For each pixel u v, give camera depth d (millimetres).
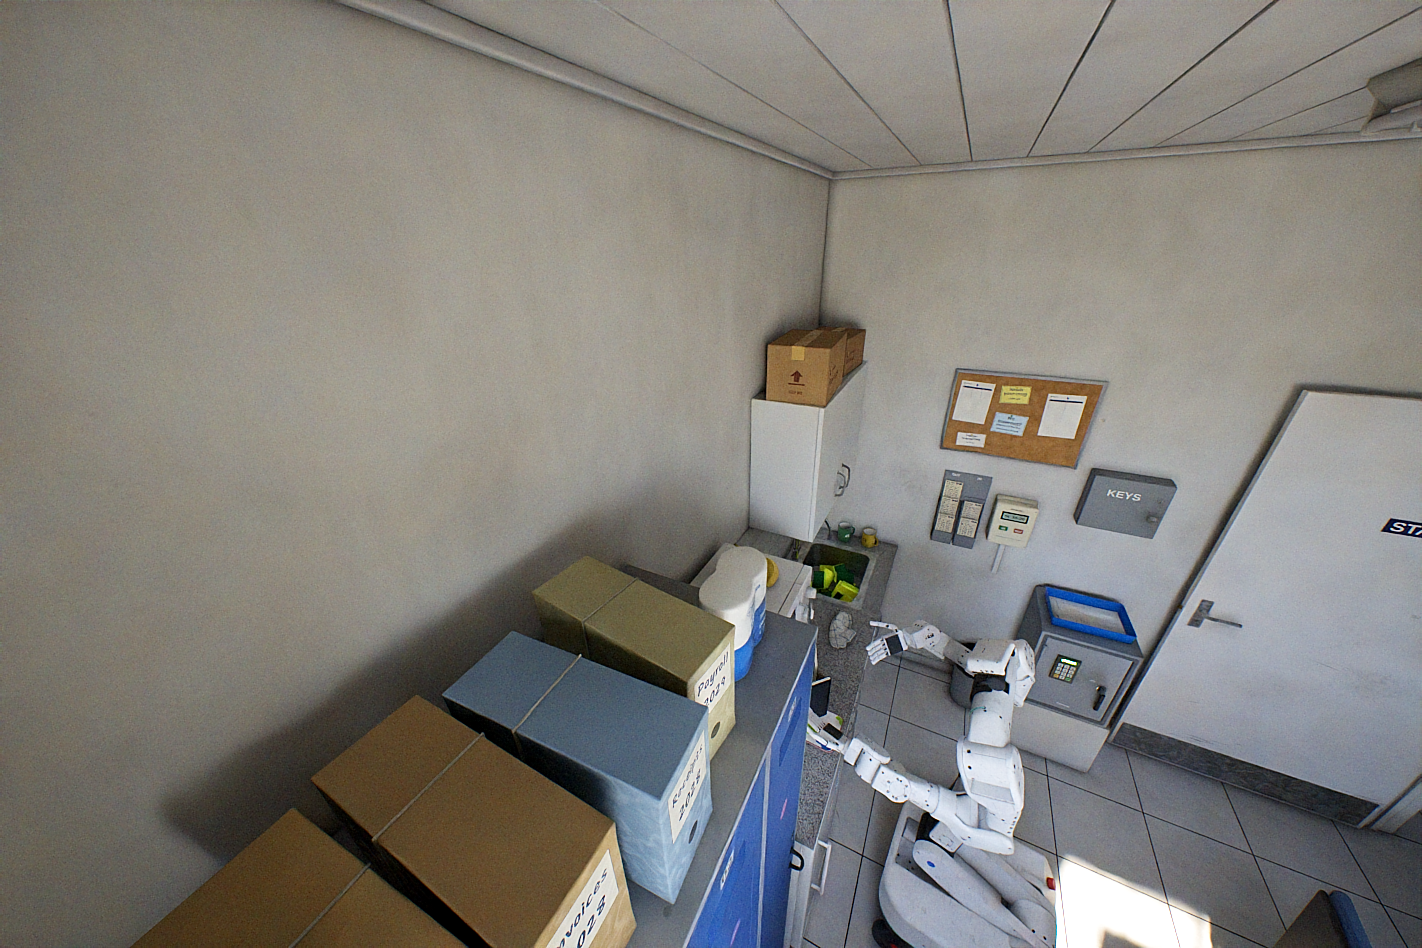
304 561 616
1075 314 2056
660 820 537
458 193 702
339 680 684
